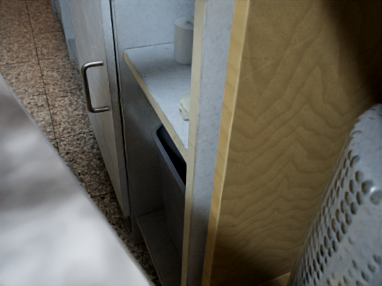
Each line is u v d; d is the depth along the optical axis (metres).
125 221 0.955
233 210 0.356
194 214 0.402
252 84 0.265
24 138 0.163
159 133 0.681
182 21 0.538
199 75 0.292
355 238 0.537
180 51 0.544
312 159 0.359
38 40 1.780
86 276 0.113
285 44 0.255
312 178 0.381
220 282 0.439
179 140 0.412
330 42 0.272
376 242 0.557
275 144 0.320
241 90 0.264
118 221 0.953
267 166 0.335
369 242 0.557
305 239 0.466
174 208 0.673
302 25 0.251
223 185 0.324
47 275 0.113
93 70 0.777
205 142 0.340
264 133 0.304
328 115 0.326
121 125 0.688
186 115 0.425
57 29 1.895
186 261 0.462
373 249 0.547
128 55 0.568
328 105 0.318
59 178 0.145
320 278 0.505
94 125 1.028
